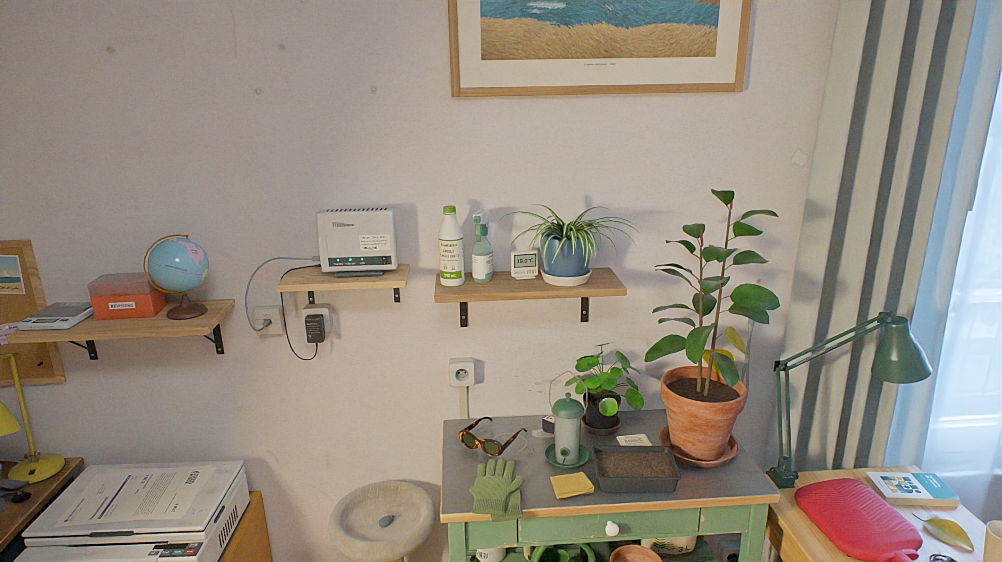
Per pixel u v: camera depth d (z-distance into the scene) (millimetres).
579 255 1577
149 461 1845
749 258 1516
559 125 1631
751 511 1533
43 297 1665
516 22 1534
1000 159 1704
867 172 1556
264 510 1893
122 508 1570
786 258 1789
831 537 1467
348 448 1878
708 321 1833
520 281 1650
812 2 1582
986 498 2058
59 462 1743
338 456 1884
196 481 1670
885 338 1590
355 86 1567
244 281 1699
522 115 1617
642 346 1843
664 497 1496
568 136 1641
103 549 1494
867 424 1843
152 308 1578
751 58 1613
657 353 1604
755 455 1988
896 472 1705
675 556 1845
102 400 1776
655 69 1591
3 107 1525
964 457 1970
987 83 1505
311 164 1617
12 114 1531
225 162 1601
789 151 1695
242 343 1753
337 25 1521
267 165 1610
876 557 1396
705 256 1592
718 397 1615
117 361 1744
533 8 1527
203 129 1573
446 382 1834
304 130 1590
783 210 1745
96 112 1543
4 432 1421
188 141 1579
